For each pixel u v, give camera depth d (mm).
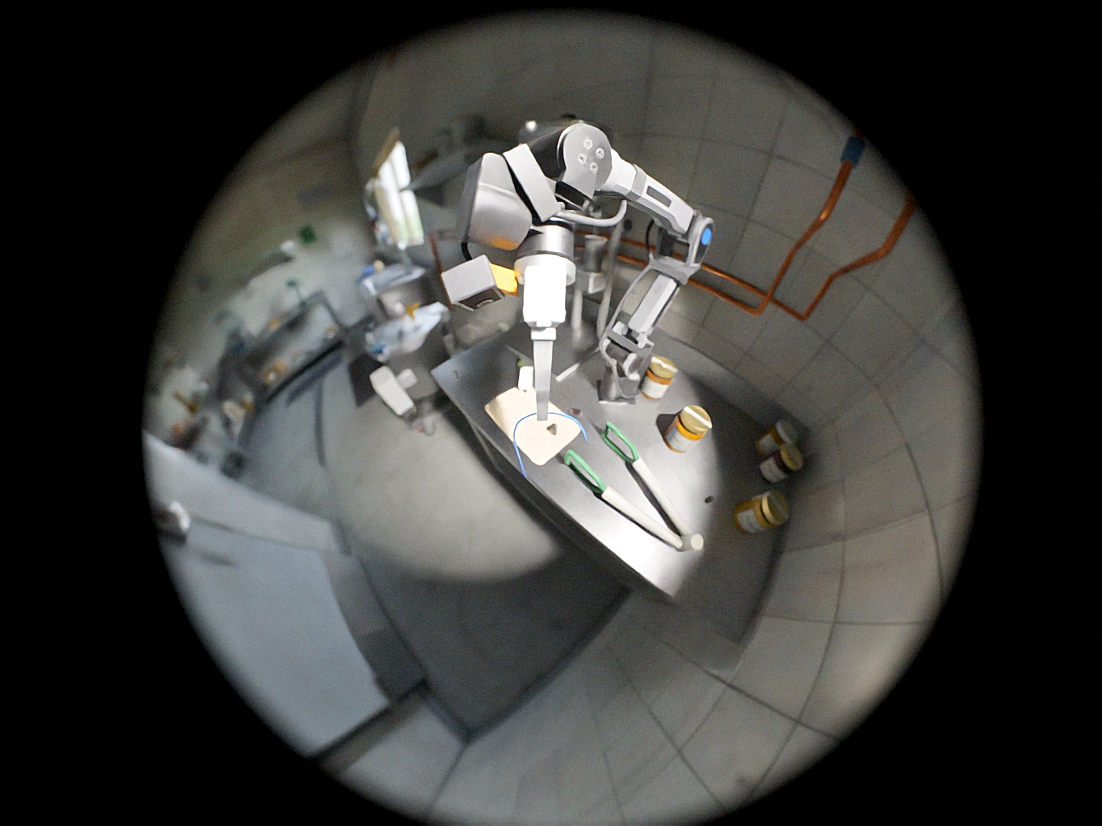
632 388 495
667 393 549
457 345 2079
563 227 149
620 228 378
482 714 488
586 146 89
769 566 284
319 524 784
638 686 305
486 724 452
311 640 269
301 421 1428
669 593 281
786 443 378
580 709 334
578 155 94
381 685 341
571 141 83
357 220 1549
